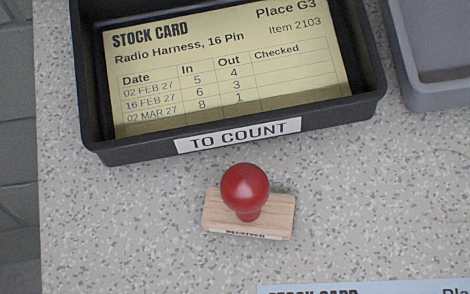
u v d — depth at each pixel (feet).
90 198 1.658
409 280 1.531
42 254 1.612
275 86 1.721
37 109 1.763
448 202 1.596
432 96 1.599
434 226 1.576
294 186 1.636
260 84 1.726
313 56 1.747
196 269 1.573
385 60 1.752
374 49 1.599
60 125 1.740
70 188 1.671
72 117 1.746
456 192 1.605
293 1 1.815
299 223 1.600
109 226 1.627
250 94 1.717
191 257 1.585
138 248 1.601
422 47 1.745
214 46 1.778
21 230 4.161
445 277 1.530
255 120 1.547
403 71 1.653
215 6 1.834
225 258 1.579
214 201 1.575
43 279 1.588
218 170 1.664
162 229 1.616
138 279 1.573
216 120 1.556
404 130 1.674
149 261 1.588
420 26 1.769
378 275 1.541
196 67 1.757
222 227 1.554
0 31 2.313
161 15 1.834
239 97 1.716
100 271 1.586
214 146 1.658
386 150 1.657
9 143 3.080
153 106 1.721
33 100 2.764
